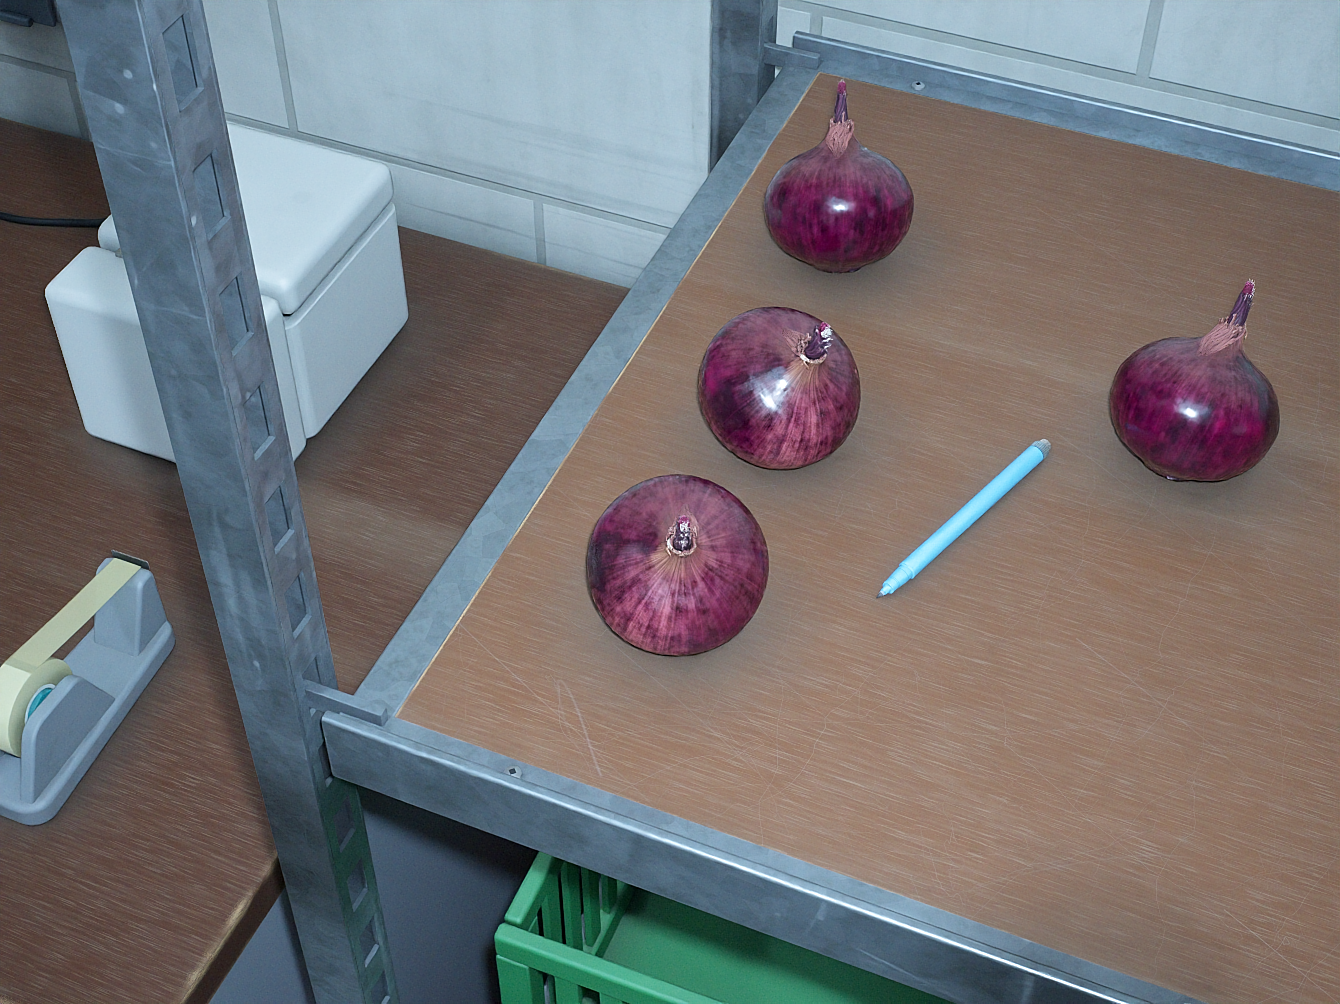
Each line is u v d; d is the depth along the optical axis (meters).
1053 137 1.083
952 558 0.860
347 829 0.899
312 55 1.368
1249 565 0.856
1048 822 0.761
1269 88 1.090
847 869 0.746
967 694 0.806
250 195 1.232
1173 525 0.873
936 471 0.898
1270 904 0.734
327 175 1.246
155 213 0.613
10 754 1.074
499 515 0.879
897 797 0.770
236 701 1.121
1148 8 1.087
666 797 0.770
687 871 0.749
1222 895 0.737
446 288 1.382
